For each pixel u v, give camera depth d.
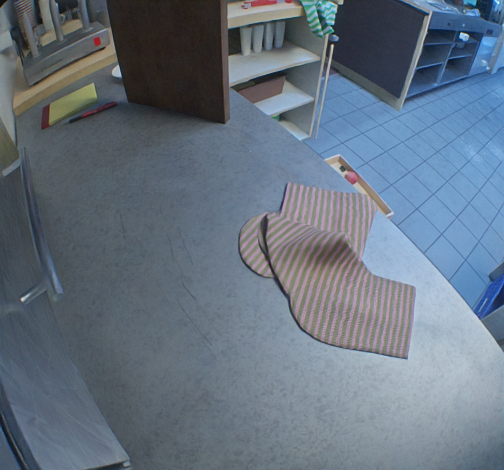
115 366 0.331
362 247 0.406
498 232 1.561
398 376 0.333
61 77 0.657
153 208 0.448
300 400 0.321
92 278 0.387
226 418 0.309
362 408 0.315
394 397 0.320
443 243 1.503
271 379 0.334
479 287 1.371
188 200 0.456
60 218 0.436
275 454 0.288
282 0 0.926
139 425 0.296
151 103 0.571
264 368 0.340
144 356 0.340
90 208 0.446
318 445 0.293
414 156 1.837
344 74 2.320
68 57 0.660
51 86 0.644
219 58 0.429
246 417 0.310
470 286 1.374
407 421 0.302
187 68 0.467
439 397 0.315
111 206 0.449
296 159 0.505
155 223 0.435
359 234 0.413
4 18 0.636
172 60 0.461
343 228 0.421
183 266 0.402
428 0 1.515
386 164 1.776
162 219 0.438
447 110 2.209
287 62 1.217
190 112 0.553
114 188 0.467
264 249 0.410
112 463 0.181
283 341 0.357
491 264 1.443
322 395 0.324
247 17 0.868
